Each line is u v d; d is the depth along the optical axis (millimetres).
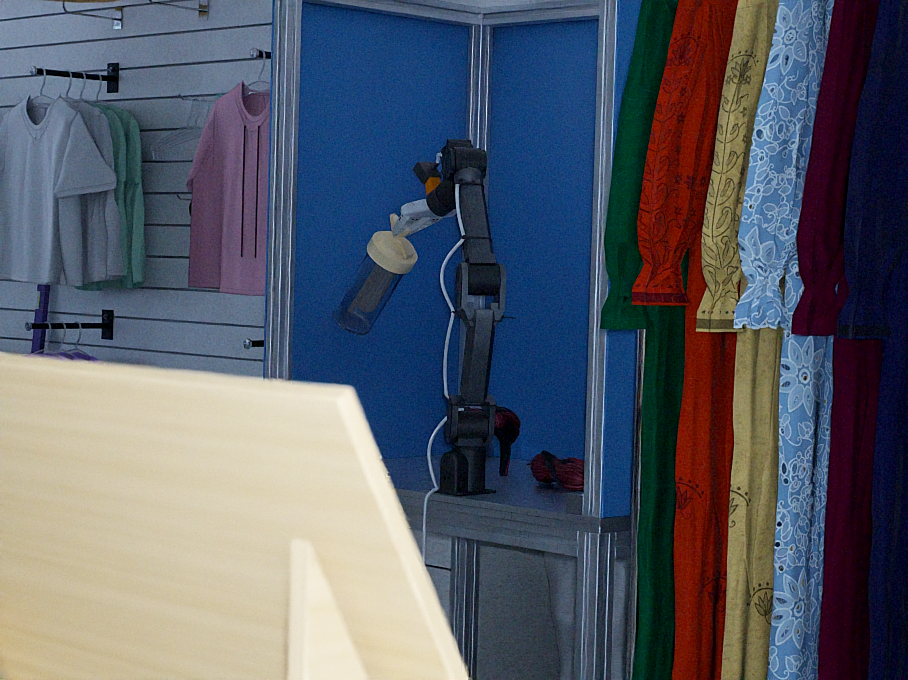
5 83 6810
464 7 4301
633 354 3416
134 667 991
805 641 2649
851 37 2519
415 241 4285
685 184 2692
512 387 4342
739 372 2674
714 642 2792
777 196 2557
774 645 2637
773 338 2689
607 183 3364
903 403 2526
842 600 2581
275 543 837
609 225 2722
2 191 6330
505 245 4353
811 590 2664
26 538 993
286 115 3950
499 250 4366
